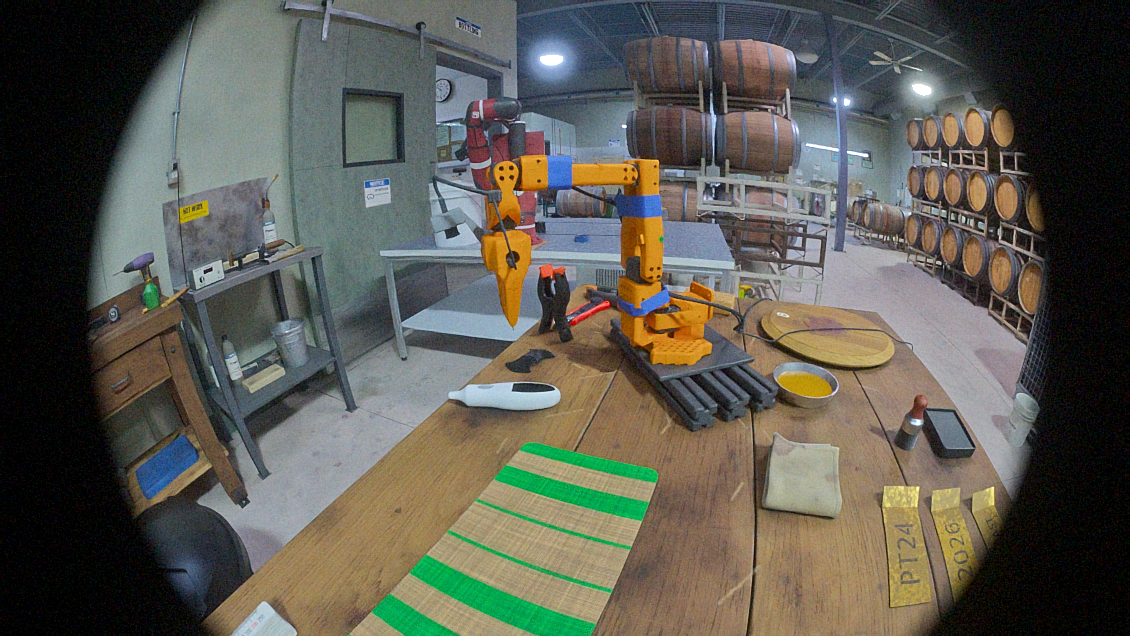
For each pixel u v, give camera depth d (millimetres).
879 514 243
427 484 343
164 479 715
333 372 2199
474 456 388
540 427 438
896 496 247
